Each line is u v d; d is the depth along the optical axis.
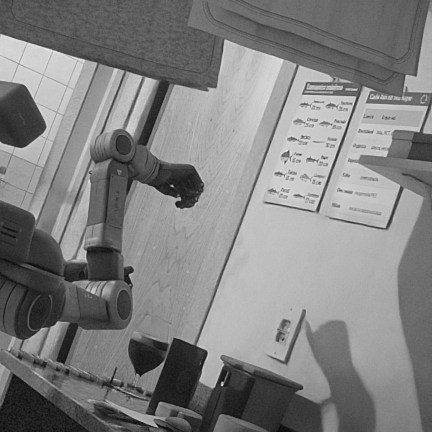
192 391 2.149
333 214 2.233
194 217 3.548
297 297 2.248
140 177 2.004
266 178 2.515
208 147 3.546
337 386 2.037
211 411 1.849
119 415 1.878
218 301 2.498
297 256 2.300
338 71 1.688
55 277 1.608
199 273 3.581
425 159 1.762
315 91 2.460
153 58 1.938
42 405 2.246
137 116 3.440
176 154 3.487
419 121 2.105
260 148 2.568
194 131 3.512
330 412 2.026
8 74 5.316
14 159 5.385
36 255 1.589
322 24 1.631
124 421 1.826
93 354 3.412
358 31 1.668
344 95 2.356
